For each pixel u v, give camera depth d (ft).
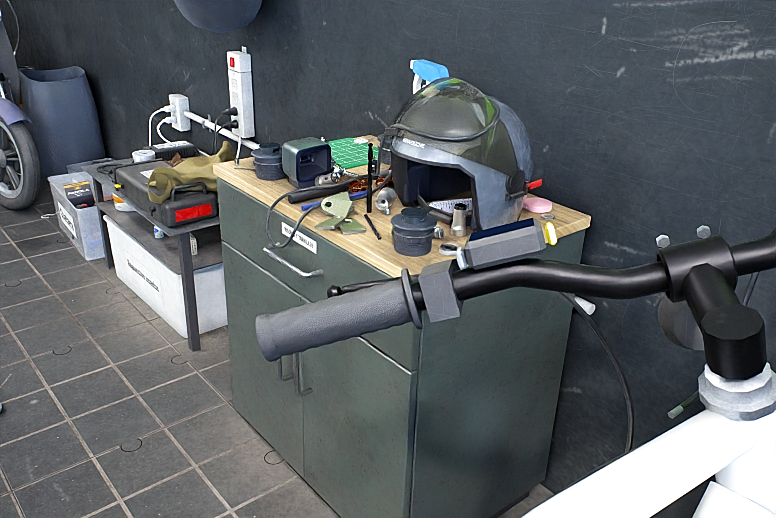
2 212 9.394
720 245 1.561
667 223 3.814
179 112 8.118
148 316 7.080
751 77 3.298
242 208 4.532
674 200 3.749
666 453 1.332
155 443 5.384
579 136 4.109
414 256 3.490
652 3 3.575
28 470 5.090
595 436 4.600
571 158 4.192
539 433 4.641
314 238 3.928
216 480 5.050
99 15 9.646
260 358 4.904
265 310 4.649
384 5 5.131
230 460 5.240
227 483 5.027
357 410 4.039
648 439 4.277
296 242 4.098
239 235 4.668
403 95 5.217
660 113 3.687
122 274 7.659
